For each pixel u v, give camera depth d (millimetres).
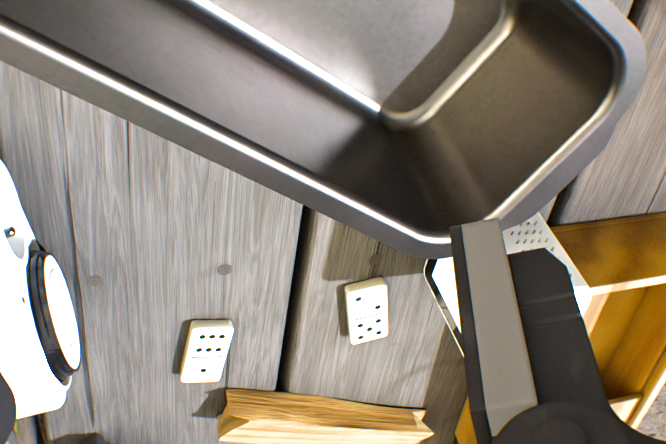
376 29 351
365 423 538
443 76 378
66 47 249
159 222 394
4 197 345
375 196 336
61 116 340
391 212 338
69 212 375
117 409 485
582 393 80
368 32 351
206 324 447
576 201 465
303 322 475
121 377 466
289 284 450
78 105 338
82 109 340
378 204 334
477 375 81
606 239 470
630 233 476
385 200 340
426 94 383
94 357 448
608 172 456
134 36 279
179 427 514
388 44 358
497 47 369
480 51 372
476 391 79
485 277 95
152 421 502
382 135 376
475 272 96
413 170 372
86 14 267
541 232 404
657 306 529
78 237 387
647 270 453
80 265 399
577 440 68
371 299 464
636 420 568
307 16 338
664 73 414
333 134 342
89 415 482
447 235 354
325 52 352
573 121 335
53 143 347
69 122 343
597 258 457
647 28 390
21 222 348
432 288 455
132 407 487
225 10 326
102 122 347
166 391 485
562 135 337
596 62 323
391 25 351
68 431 488
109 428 496
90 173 364
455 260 99
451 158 374
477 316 89
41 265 350
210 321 449
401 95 379
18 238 345
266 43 340
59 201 369
